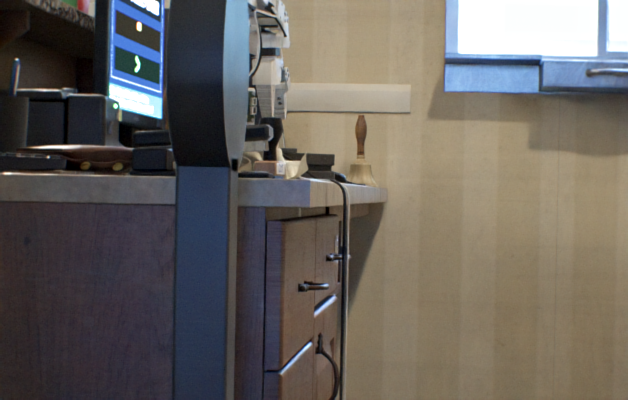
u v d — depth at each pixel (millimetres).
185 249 1625
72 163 2153
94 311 1906
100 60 2958
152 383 1901
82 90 4071
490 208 4055
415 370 4070
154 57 3365
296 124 4090
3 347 1914
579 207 4039
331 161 2515
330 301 2641
